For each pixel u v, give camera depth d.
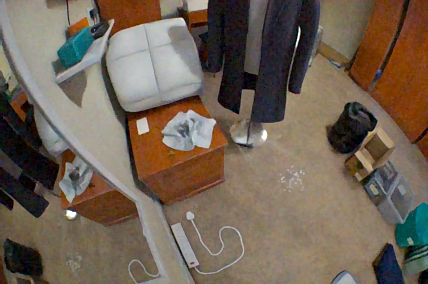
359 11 1.708
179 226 1.002
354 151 1.353
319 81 1.974
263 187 1.192
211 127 0.858
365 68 1.713
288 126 1.516
